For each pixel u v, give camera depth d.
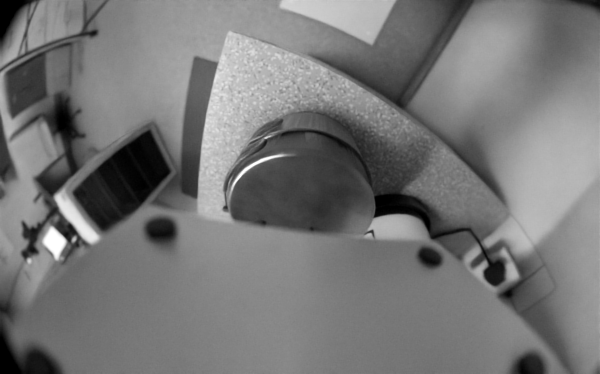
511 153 0.332
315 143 0.135
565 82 0.144
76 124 0.974
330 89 0.186
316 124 0.164
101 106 0.928
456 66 0.595
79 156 1.234
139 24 0.616
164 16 0.632
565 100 0.157
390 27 0.735
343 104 0.196
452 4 0.567
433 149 0.223
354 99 0.192
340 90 0.187
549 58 0.175
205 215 0.321
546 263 0.177
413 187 0.264
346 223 0.166
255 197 0.150
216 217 0.322
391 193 0.272
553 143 0.207
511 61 0.323
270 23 0.753
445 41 0.664
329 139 0.149
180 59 0.832
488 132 0.418
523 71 0.283
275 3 0.681
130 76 0.835
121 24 0.565
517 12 0.235
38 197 0.603
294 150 0.126
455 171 0.241
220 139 0.226
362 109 0.198
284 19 0.741
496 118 0.392
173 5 0.600
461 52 0.568
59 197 0.445
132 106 0.982
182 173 1.373
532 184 0.259
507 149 0.346
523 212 0.270
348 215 0.160
